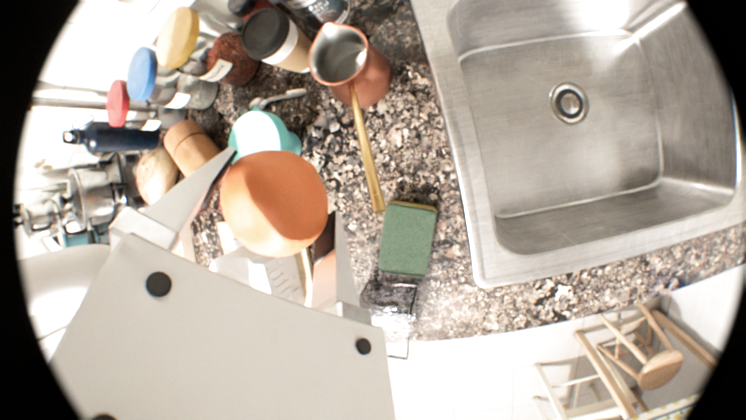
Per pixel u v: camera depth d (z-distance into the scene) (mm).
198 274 52
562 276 293
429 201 320
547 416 1316
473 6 272
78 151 437
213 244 441
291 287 358
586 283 285
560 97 382
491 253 311
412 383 1506
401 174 321
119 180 509
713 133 211
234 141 279
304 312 71
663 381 652
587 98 366
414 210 294
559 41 356
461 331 347
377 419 62
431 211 290
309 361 61
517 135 420
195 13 206
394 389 1559
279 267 334
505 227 408
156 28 245
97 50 213
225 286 57
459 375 1404
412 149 311
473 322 339
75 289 116
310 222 129
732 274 503
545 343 1217
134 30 224
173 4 221
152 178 362
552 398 973
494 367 1331
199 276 52
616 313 1070
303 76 325
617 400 662
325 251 137
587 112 372
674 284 243
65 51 173
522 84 397
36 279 84
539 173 424
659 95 305
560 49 360
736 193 184
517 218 439
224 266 323
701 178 251
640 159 357
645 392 996
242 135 275
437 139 301
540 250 303
